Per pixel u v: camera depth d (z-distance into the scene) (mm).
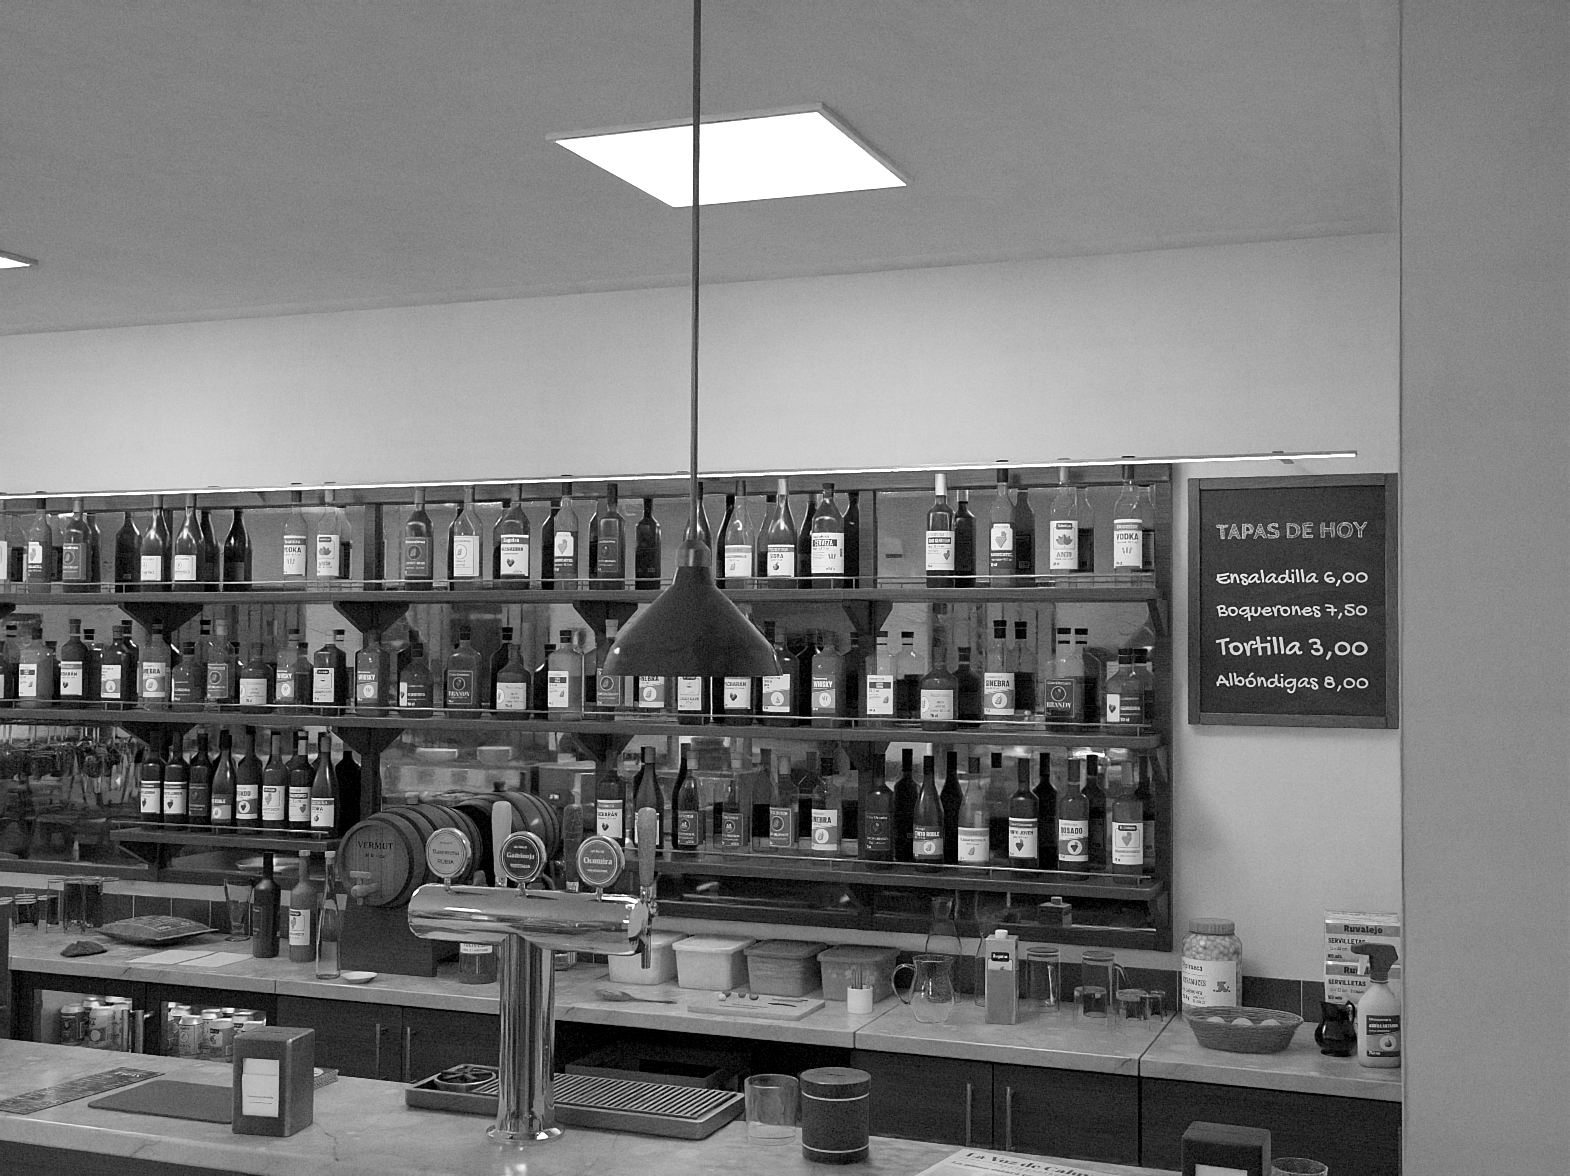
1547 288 2320
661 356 5009
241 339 5548
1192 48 3039
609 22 2926
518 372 5179
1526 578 2319
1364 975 4051
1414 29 2390
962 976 4631
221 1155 2685
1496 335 2341
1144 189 3979
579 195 4061
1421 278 2377
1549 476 2312
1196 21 2907
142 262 4825
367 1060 4659
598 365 5082
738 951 4673
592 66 3150
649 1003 4466
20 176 3938
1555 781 2299
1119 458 4238
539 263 4796
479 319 5233
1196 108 3377
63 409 5801
